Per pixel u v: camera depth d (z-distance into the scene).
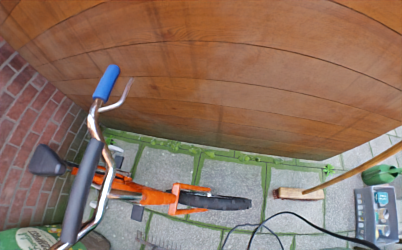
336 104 0.313
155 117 0.652
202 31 0.240
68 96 0.620
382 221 0.473
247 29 0.217
